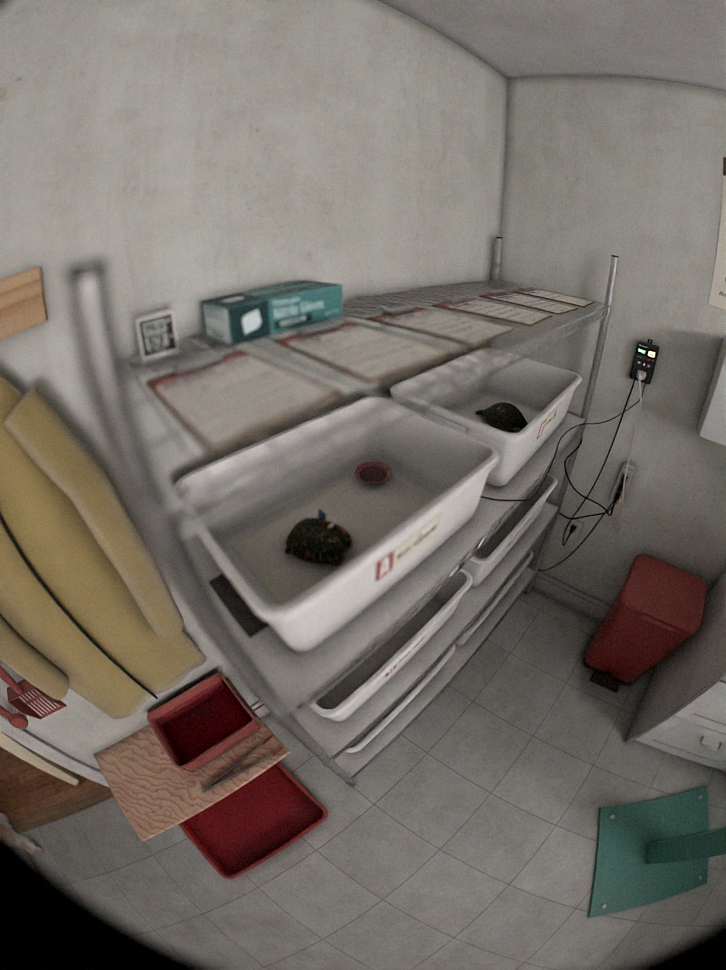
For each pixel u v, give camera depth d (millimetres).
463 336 586
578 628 1560
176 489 583
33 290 324
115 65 255
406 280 1017
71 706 451
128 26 219
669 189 857
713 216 797
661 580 1162
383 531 765
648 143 828
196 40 332
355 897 452
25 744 272
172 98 374
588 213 1070
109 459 530
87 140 299
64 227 339
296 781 840
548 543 1669
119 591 495
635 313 1099
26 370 359
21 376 353
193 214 517
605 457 1350
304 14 437
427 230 1007
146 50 278
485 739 1093
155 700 691
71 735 428
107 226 401
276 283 713
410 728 1140
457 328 629
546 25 572
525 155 1114
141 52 274
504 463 872
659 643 1052
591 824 680
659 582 1154
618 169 936
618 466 1323
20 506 317
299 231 705
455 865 599
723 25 274
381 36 593
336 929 299
